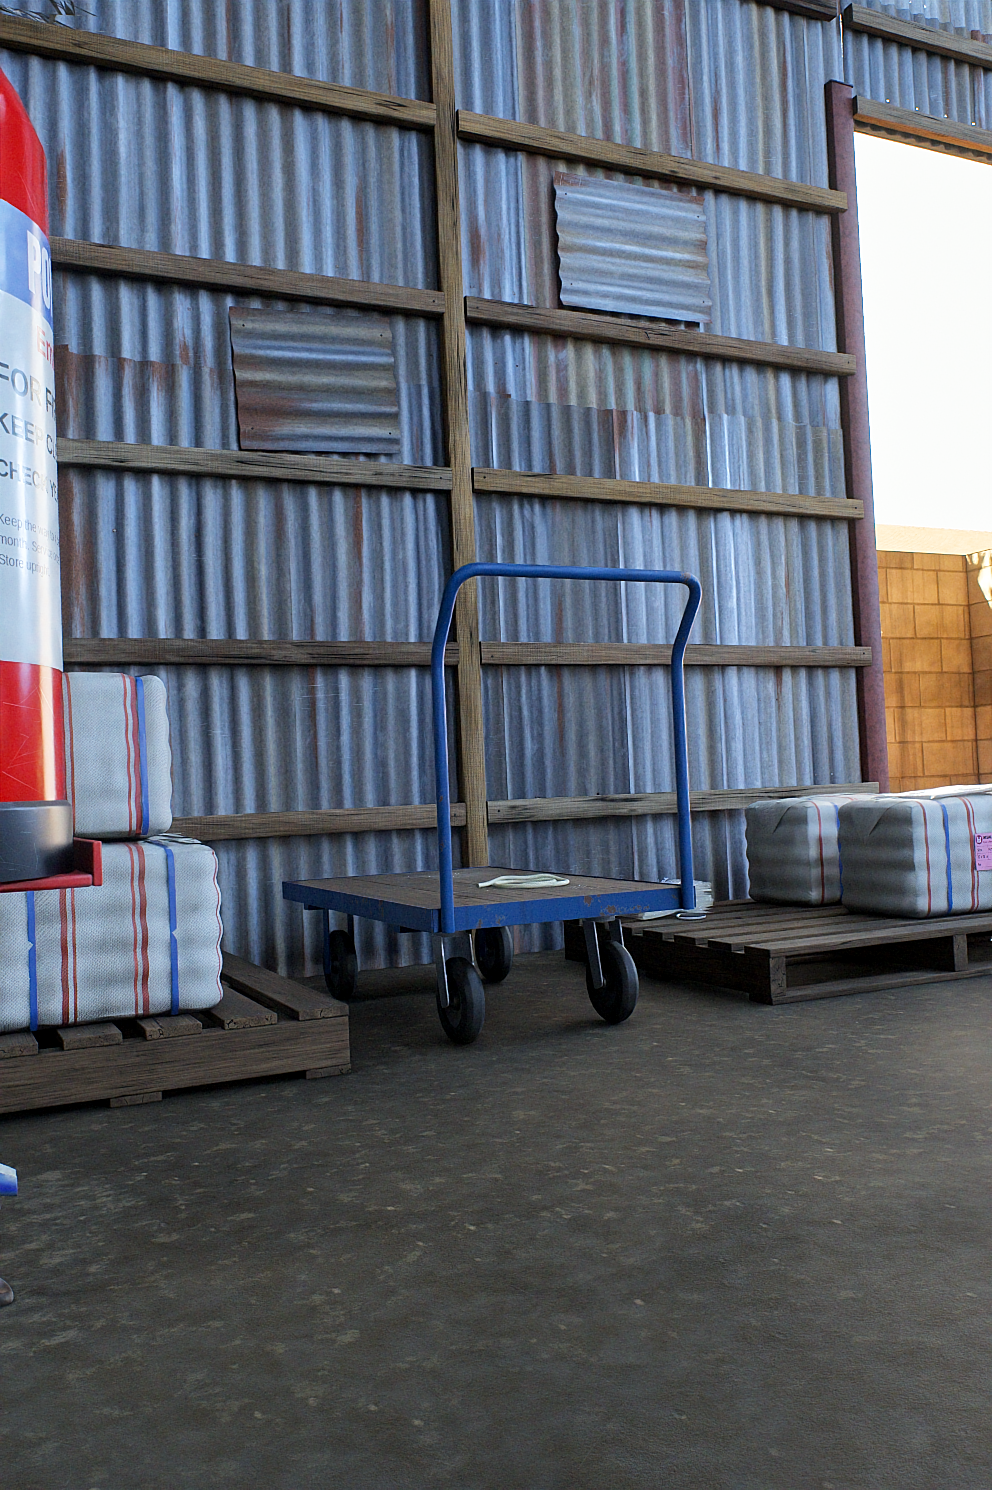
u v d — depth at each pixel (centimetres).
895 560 833.8
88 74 349.4
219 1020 229.4
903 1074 217.1
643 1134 187.2
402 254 388.6
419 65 395.7
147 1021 227.8
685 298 430.7
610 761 410.9
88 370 345.3
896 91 482.8
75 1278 140.0
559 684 405.5
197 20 363.6
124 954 227.0
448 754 387.4
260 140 371.6
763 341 449.2
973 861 336.0
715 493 428.2
